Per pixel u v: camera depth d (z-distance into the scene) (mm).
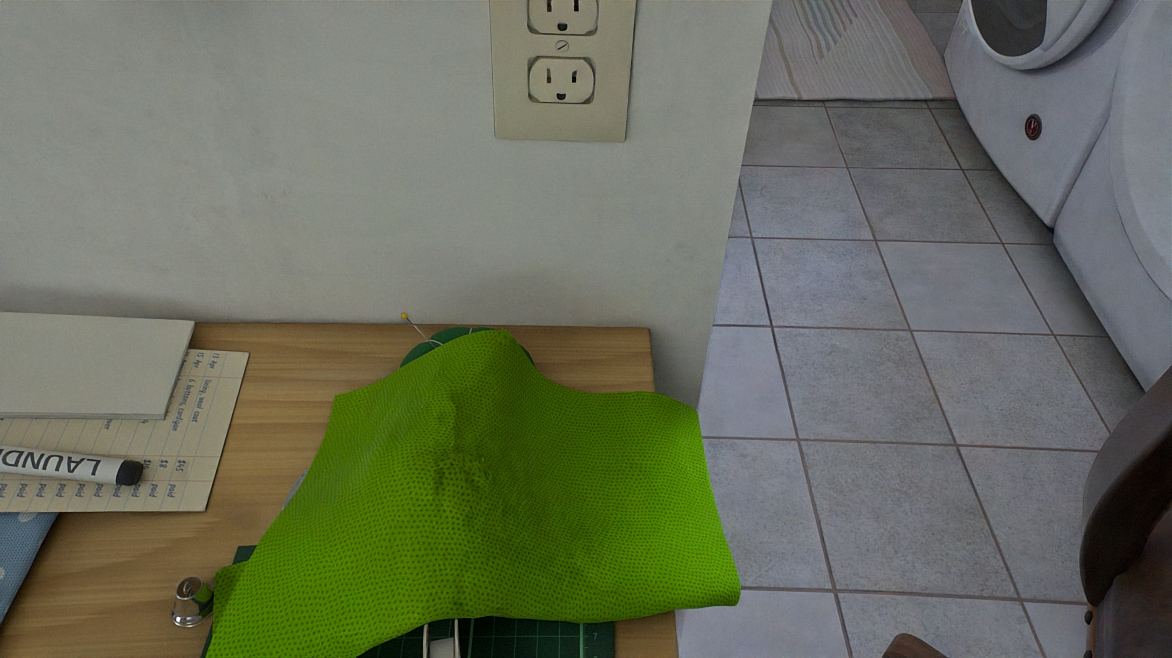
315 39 454
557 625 435
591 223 534
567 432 513
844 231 1922
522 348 534
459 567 395
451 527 405
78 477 471
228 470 495
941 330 1719
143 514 476
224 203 520
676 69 468
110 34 452
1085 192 1762
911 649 1139
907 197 2018
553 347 569
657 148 499
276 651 395
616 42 451
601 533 459
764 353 1652
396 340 568
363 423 501
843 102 2304
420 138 493
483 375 481
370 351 560
